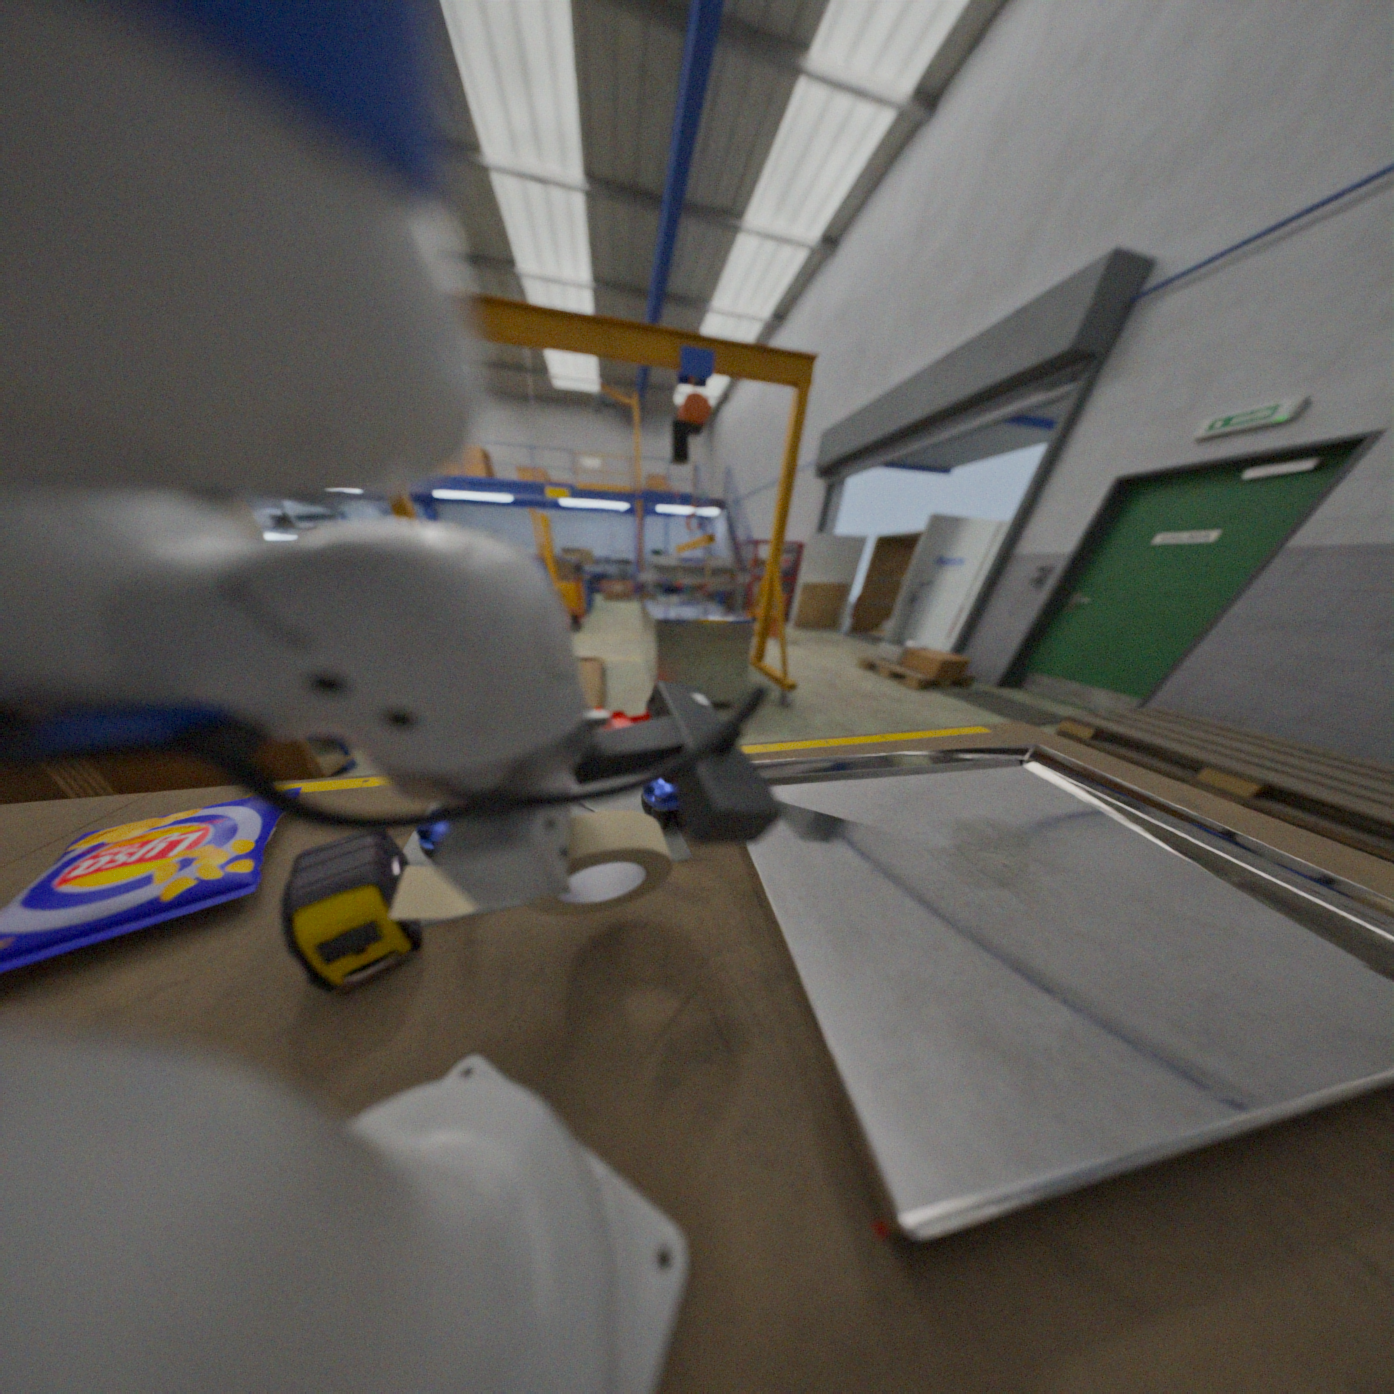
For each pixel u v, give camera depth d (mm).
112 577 74
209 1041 183
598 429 9906
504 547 99
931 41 2874
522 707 104
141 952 223
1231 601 1888
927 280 3456
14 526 63
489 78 3176
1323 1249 135
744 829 126
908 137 3524
